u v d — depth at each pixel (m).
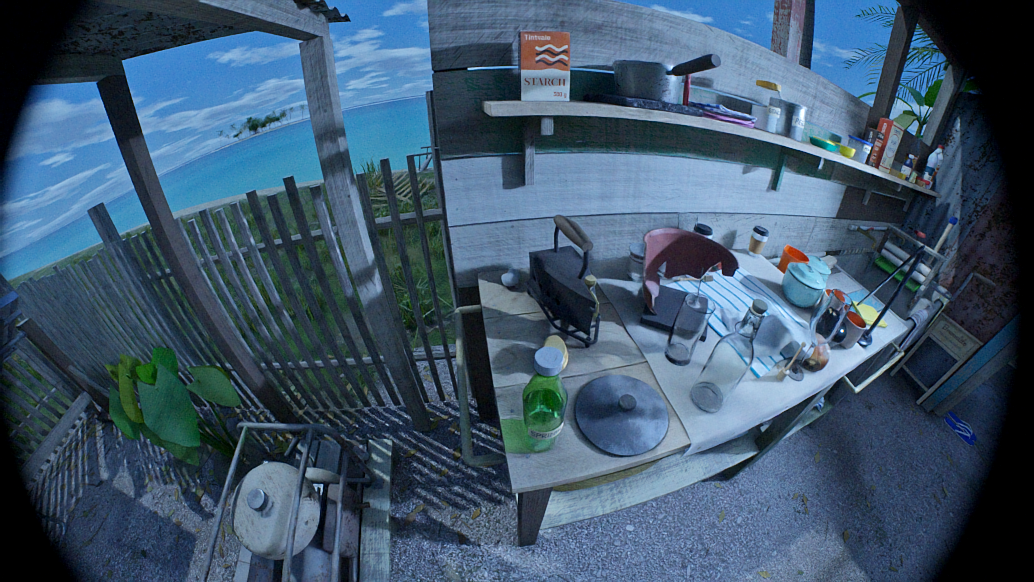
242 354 0.979
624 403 0.482
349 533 0.719
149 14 0.202
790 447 1.066
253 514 0.540
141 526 0.675
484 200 0.776
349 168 0.691
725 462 0.867
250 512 0.543
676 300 0.708
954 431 0.715
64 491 0.612
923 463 0.688
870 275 1.095
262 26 0.295
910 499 0.601
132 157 0.452
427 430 1.357
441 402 1.489
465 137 0.673
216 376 1.017
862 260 1.144
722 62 0.591
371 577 0.744
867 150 0.618
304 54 0.476
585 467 0.438
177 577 0.574
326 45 0.487
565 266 0.646
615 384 0.550
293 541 0.497
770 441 0.819
